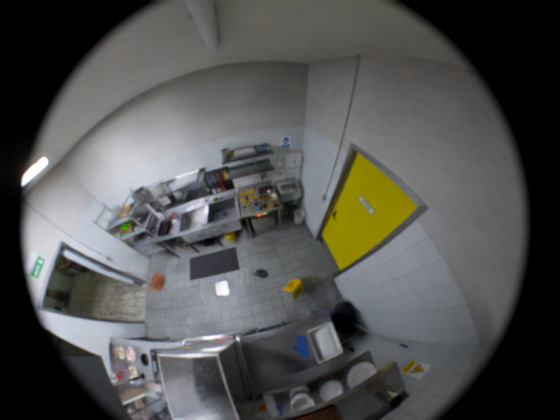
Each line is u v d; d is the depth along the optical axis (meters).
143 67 0.284
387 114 0.610
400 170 0.713
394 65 0.330
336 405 0.299
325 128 1.389
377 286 1.202
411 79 0.305
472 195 0.260
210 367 0.591
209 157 1.812
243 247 2.798
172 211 2.318
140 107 0.812
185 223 2.357
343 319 1.644
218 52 0.507
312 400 0.434
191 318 1.896
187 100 1.044
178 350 0.727
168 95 0.888
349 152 1.178
